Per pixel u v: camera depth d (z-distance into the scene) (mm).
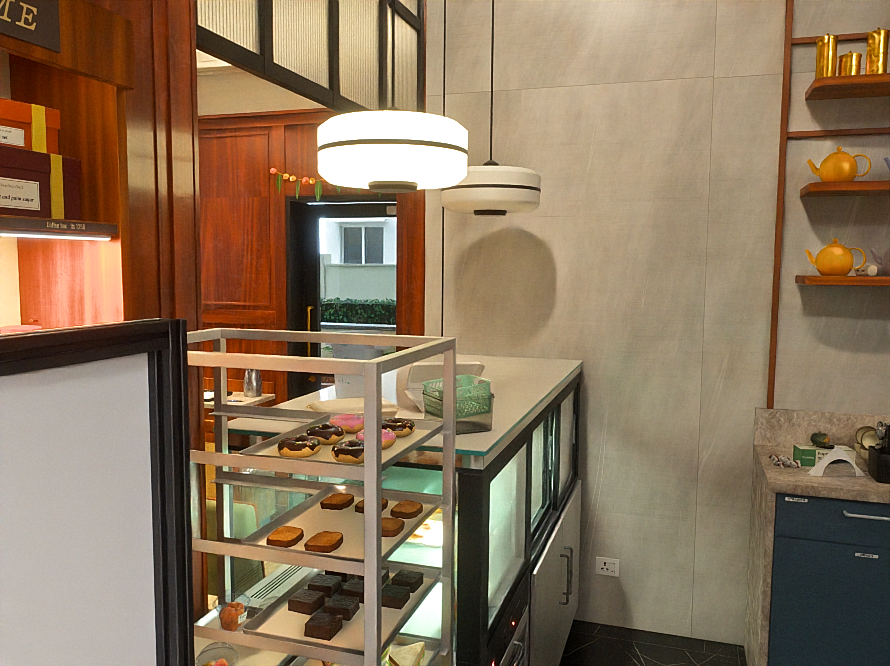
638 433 3525
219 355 1393
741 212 3303
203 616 2069
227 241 4953
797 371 3287
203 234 5007
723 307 3360
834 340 3231
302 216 4944
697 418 3436
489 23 3579
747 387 3357
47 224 1185
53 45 1151
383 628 1522
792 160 3222
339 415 1735
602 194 3483
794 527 2770
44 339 836
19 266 1415
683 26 3312
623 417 3540
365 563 1334
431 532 2186
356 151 1925
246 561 2733
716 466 3428
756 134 3257
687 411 3447
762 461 3057
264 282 4892
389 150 1909
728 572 3451
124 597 1033
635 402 3517
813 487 2724
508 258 3648
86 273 1367
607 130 3451
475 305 3721
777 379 3315
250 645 1454
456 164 2010
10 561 851
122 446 1019
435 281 3776
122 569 1027
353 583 1670
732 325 3355
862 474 2844
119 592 1023
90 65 1229
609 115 3443
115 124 1319
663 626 3566
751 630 3155
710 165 3327
